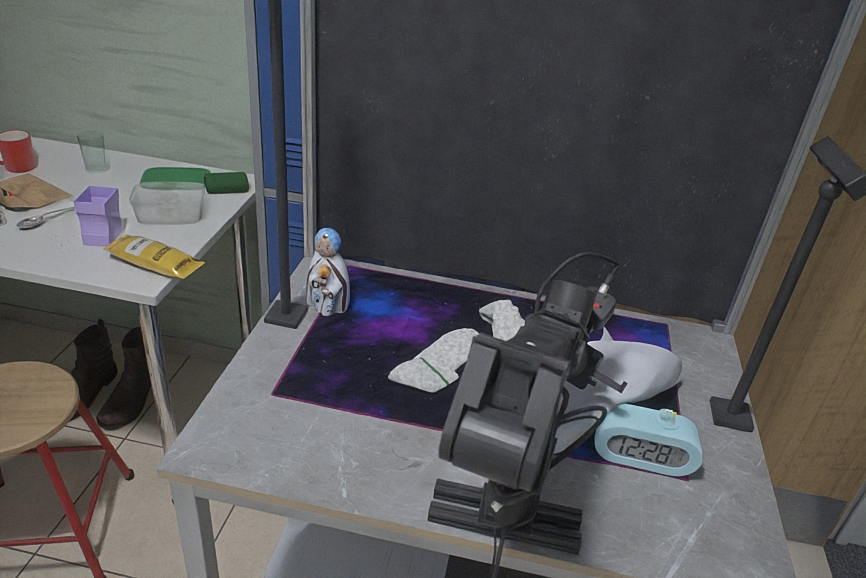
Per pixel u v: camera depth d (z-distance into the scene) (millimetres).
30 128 2066
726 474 1043
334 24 1197
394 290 1364
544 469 626
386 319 1284
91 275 1509
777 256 1553
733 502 1000
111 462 2030
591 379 994
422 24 1169
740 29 1082
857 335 1618
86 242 1598
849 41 1035
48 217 1690
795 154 1137
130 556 1789
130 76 1913
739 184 1216
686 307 1364
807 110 1114
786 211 1495
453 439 620
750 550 934
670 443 995
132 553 1797
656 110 1178
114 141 2034
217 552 1820
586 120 1199
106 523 1862
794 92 1114
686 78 1139
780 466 1866
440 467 1006
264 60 1338
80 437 2096
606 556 907
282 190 1117
